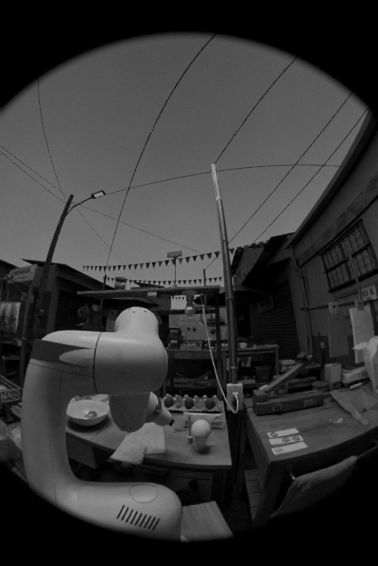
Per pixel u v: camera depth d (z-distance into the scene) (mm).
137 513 70
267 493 245
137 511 72
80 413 496
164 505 86
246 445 616
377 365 466
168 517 73
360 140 814
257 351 2299
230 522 320
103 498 78
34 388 112
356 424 284
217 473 299
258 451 383
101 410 539
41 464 72
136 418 251
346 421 327
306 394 550
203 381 2376
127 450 338
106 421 500
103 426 461
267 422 485
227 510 416
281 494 307
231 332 754
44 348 137
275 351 2251
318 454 250
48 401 117
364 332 631
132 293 913
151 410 330
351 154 1030
